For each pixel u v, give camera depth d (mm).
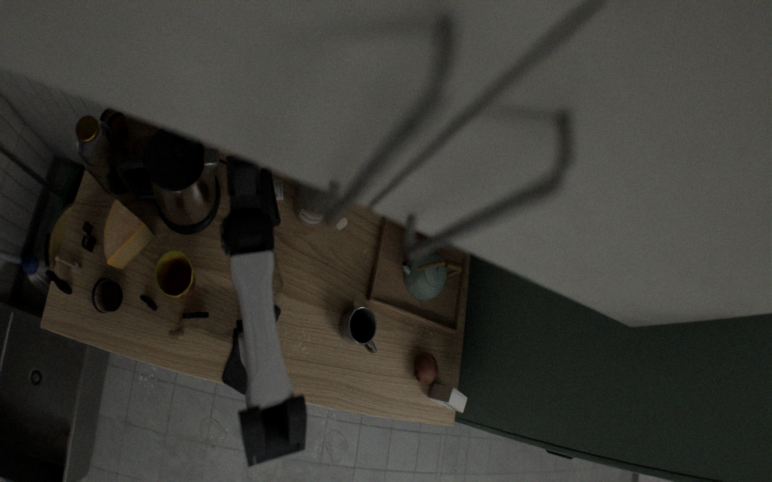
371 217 991
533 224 287
